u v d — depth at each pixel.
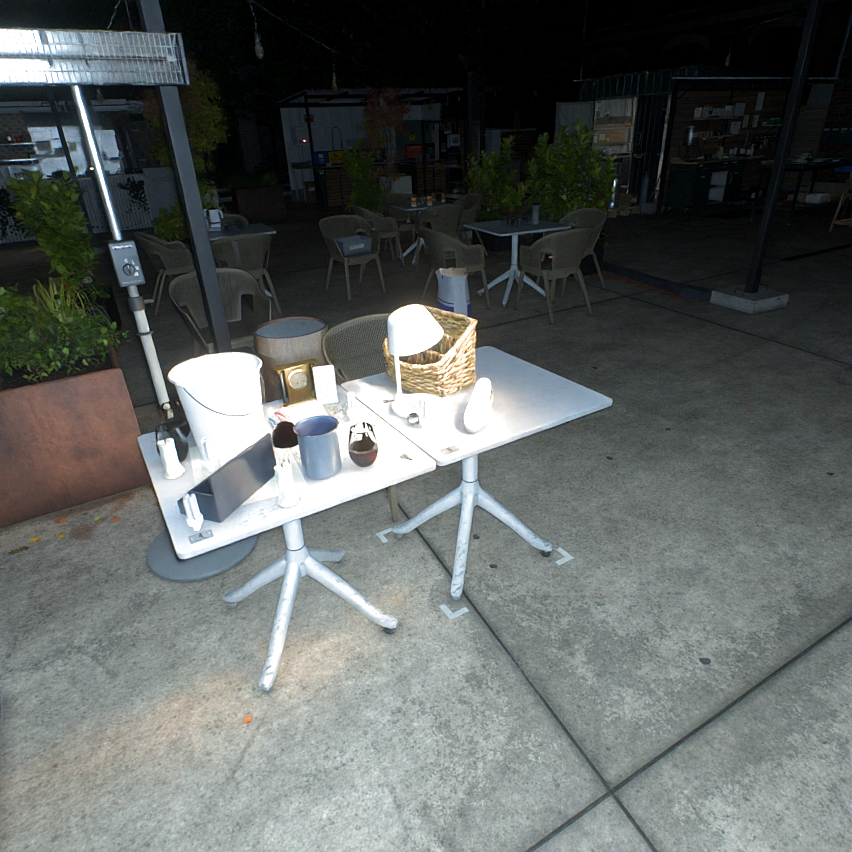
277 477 1.515
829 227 9.077
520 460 3.139
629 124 14.226
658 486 2.862
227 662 2.007
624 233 9.353
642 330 4.997
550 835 1.481
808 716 1.739
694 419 3.482
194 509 1.435
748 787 1.562
